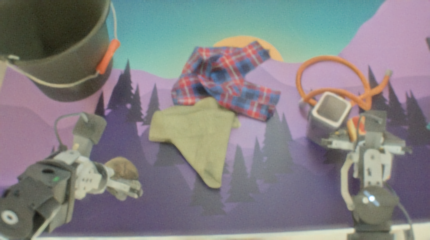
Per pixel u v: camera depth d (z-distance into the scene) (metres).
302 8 1.294
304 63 1.172
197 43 1.246
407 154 1.034
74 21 1.219
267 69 1.186
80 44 0.957
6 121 1.149
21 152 1.098
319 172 1.025
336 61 1.180
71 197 0.640
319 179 1.016
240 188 1.017
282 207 0.987
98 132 0.721
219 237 0.977
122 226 0.985
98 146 1.094
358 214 0.695
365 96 1.090
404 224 0.947
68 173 0.627
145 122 1.122
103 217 0.998
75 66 1.032
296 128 1.088
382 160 0.724
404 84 1.137
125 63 1.225
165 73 1.198
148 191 1.025
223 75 1.180
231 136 1.087
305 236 1.721
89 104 1.161
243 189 1.015
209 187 1.022
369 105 1.064
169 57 1.226
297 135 1.078
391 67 1.167
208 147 1.068
